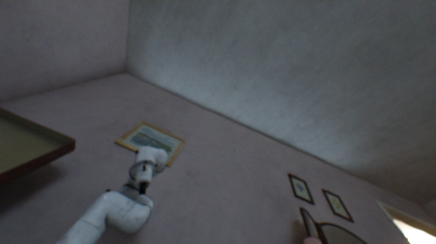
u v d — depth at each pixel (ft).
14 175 1.835
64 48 4.187
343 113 5.821
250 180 4.324
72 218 2.317
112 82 5.842
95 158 3.198
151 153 1.934
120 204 1.564
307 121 6.234
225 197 3.582
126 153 3.565
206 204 3.273
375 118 5.678
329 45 4.970
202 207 3.188
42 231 2.098
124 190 2.145
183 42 5.815
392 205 6.064
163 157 1.993
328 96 5.659
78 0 4.028
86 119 3.943
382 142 6.018
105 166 3.139
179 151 4.227
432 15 4.218
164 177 3.425
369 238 4.196
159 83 6.783
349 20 4.602
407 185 6.624
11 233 1.985
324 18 4.695
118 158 3.389
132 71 6.782
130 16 5.773
